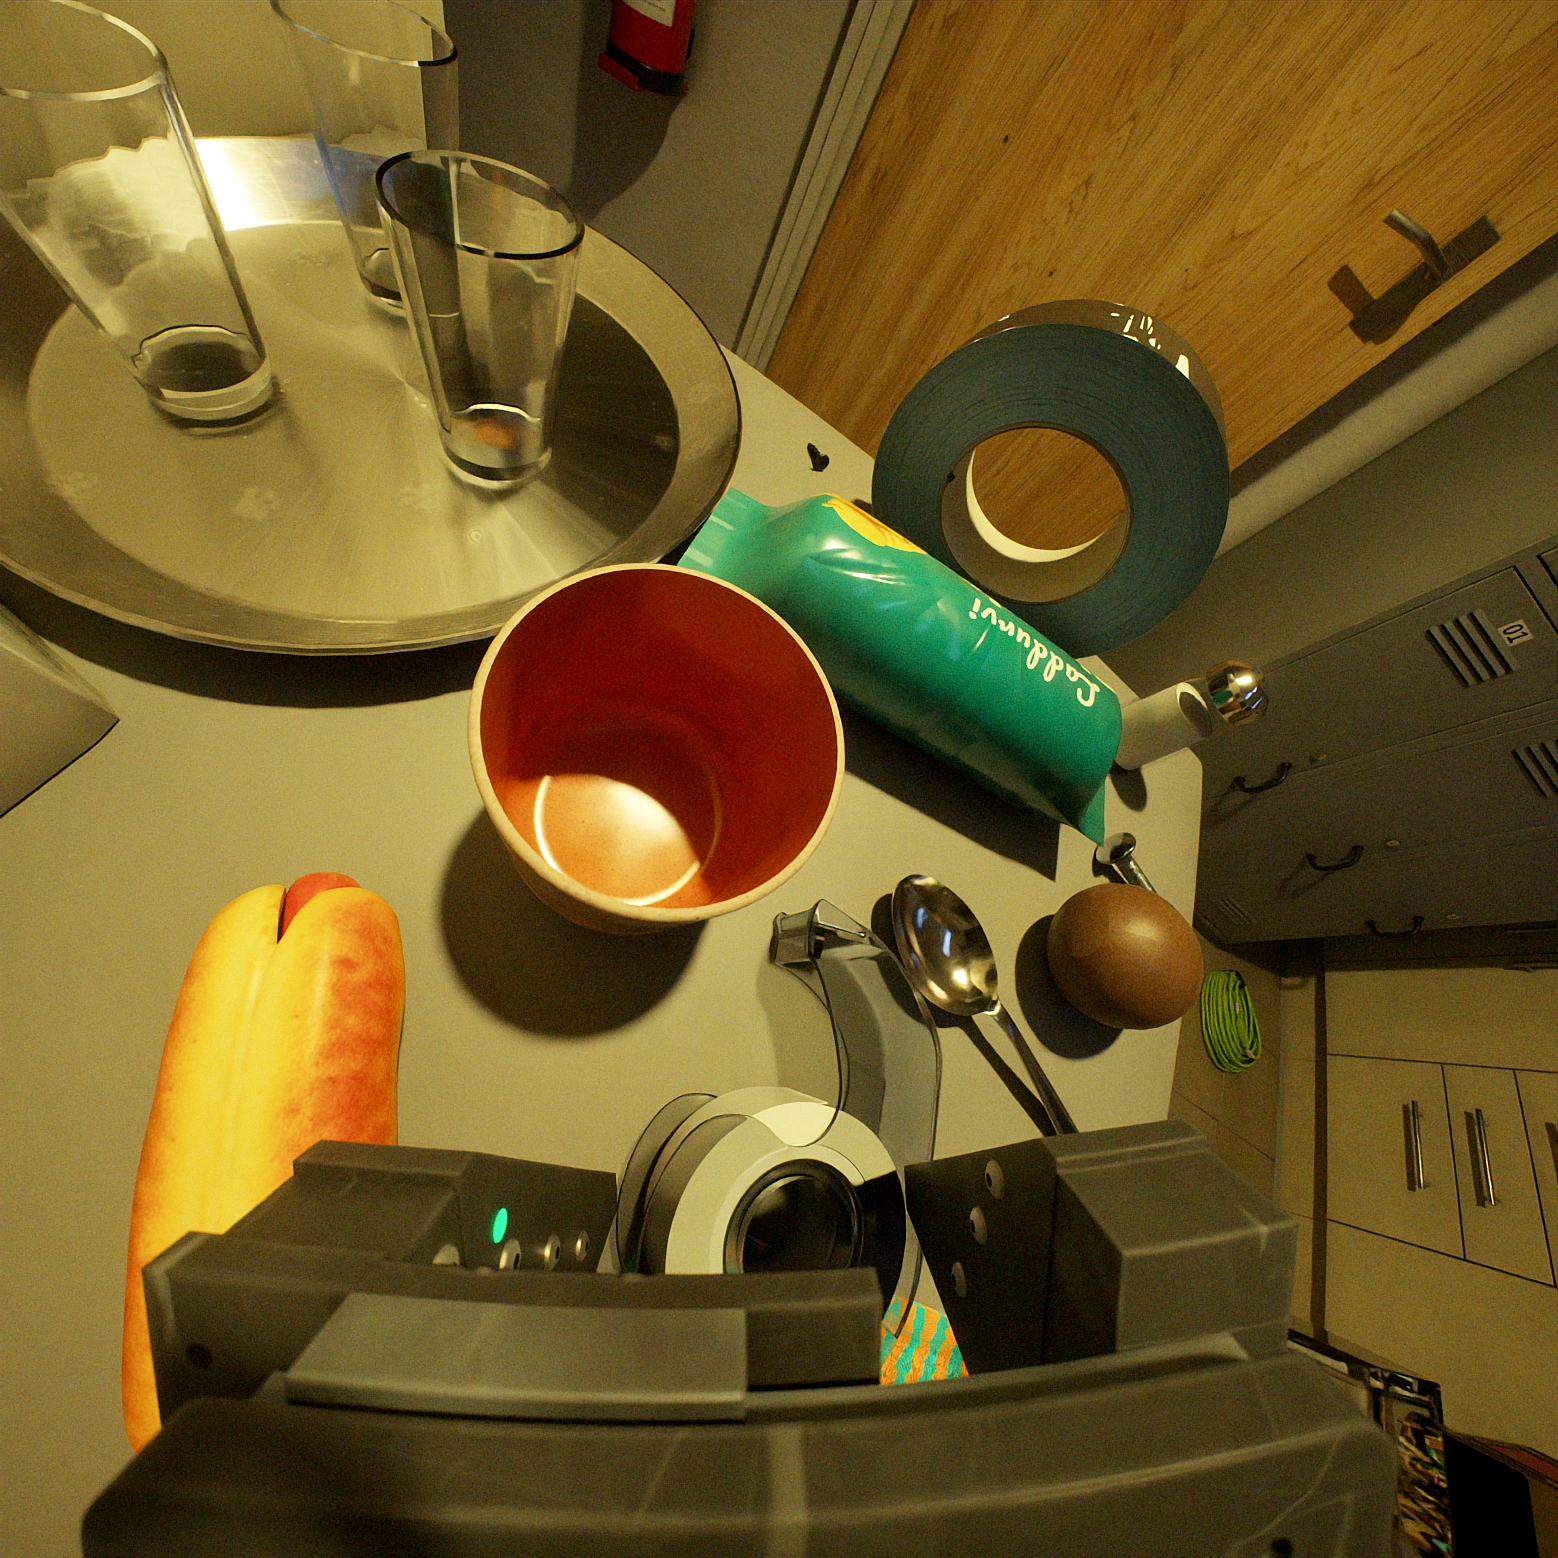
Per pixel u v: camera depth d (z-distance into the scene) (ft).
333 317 0.632
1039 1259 0.215
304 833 0.449
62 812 0.373
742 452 0.849
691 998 0.542
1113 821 0.906
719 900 0.479
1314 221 1.880
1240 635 2.886
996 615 0.605
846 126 2.508
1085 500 3.326
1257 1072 4.420
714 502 0.678
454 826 0.507
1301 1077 4.373
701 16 2.531
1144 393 0.500
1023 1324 0.223
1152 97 1.863
